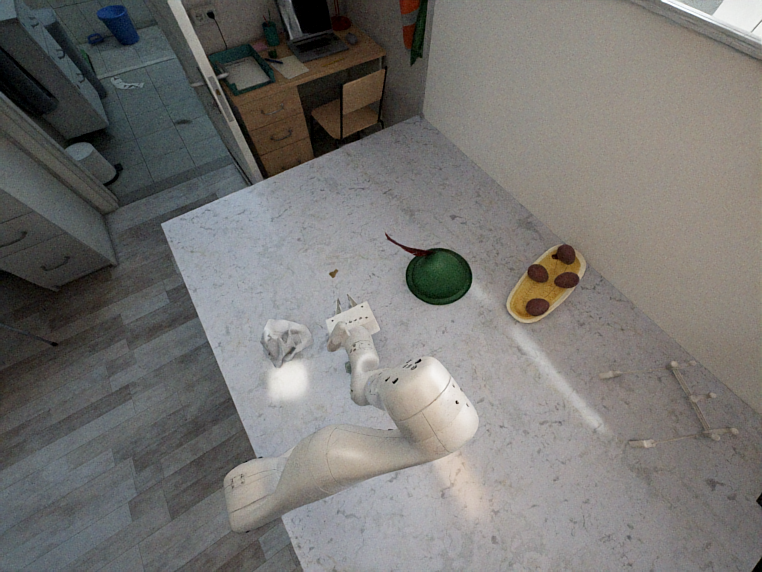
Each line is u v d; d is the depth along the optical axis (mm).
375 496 810
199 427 1597
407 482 825
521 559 754
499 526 783
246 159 1555
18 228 1563
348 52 1901
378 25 1906
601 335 1023
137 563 1345
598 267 1125
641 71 748
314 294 1082
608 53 785
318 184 1326
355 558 751
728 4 750
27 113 2104
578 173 1011
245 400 917
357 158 1403
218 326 1023
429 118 1513
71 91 2257
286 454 839
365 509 797
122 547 1370
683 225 834
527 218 1251
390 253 1165
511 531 779
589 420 901
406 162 1394
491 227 1228
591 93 863
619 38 752
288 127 1959
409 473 835
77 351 1774
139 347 1788
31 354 1763
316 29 1935
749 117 639
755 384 880
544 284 1097
